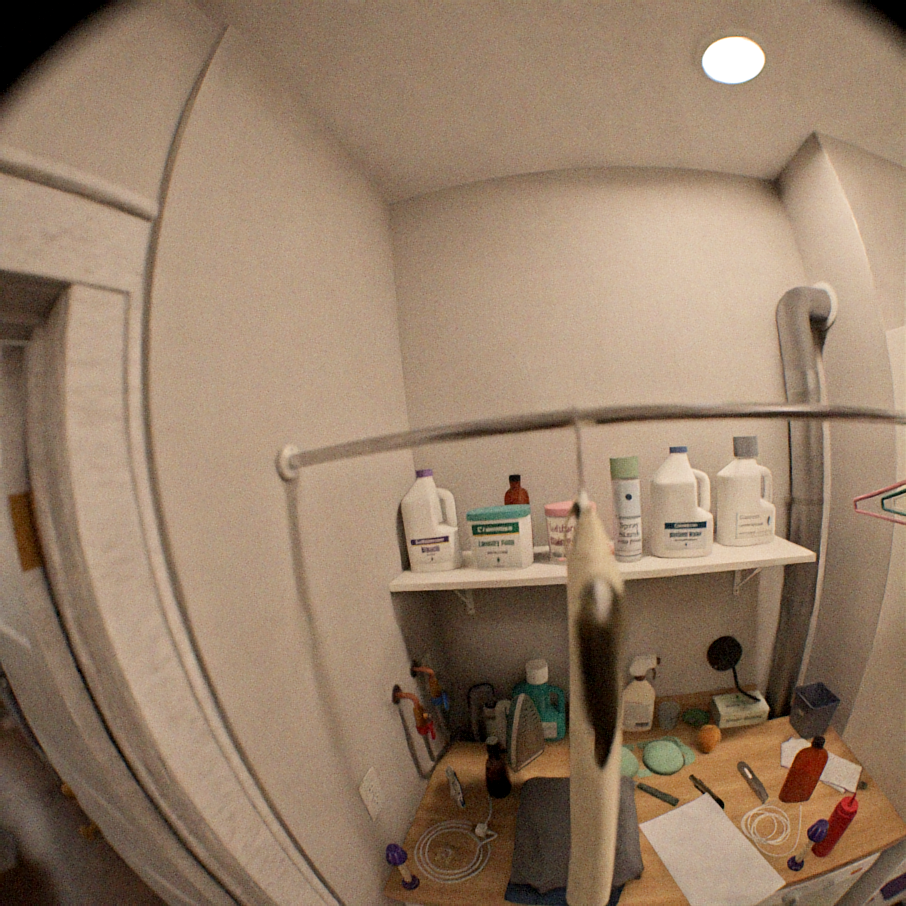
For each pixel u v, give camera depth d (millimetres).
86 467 224
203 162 260
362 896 527
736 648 998
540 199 828
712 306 823
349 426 734
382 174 746
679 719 1063
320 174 533
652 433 944
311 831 460
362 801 624
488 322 951
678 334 865
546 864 614
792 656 903
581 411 442
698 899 470
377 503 848
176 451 334
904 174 300
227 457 416
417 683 982
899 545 576
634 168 744
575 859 366
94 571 232
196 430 362
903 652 541
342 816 550
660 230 792
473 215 873
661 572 751
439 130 600
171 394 319
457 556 937
